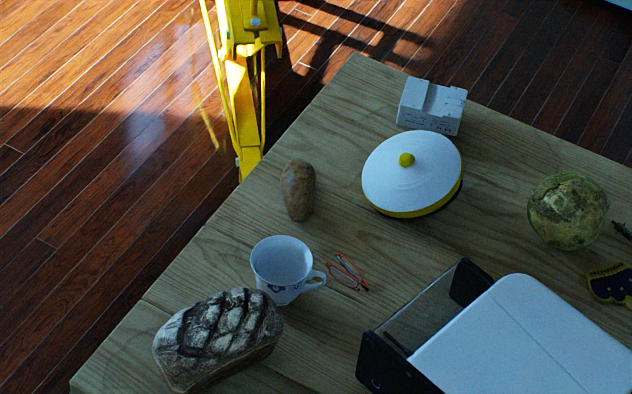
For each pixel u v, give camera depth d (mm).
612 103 2869
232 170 2594
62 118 2678
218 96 2776
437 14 3088
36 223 2434
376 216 1529
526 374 1226
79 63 2827
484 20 3084
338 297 1423
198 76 2825
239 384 1319
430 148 1509
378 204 1494
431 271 1466
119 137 2646
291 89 2815
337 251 1479
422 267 1470
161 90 2777
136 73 2816
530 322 1280
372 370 1290
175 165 2592
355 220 1521
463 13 3100
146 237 2428
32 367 2169
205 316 1260
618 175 1623
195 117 2715
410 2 3118
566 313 1293
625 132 2792
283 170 1531
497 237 1518
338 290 1433
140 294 2316
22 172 2540
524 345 1254
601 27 3100
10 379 2146
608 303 1449
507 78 2910
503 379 1219
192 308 1280
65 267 2352
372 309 1418
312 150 1613
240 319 1270
